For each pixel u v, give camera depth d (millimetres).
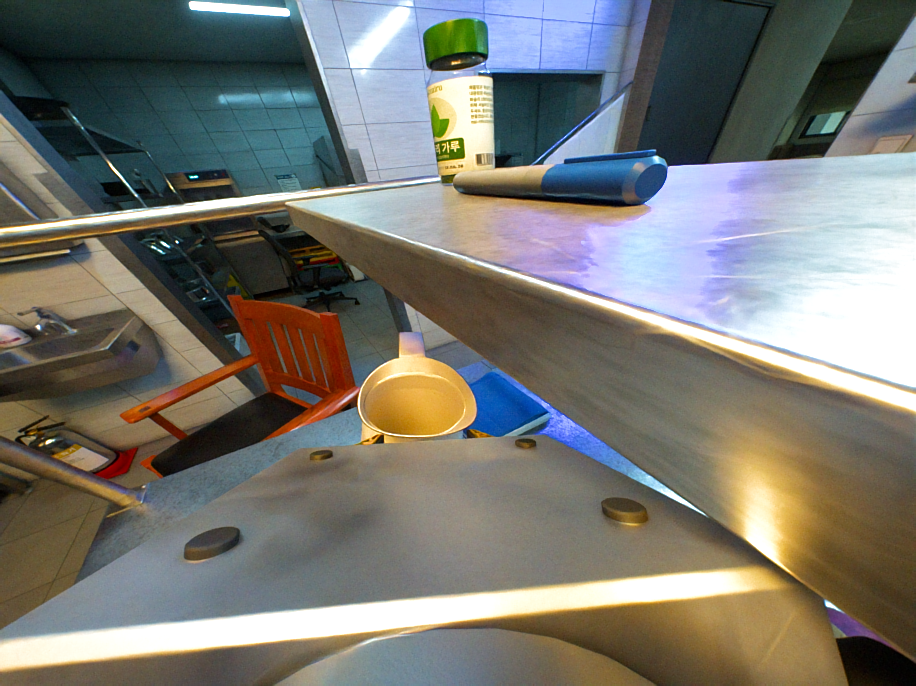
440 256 62
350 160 1271
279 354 2325
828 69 6411
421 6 1092
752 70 1990
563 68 1442
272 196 317
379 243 92
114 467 1439
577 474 64
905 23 4211
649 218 69
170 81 2579
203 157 2942
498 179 136
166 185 2941
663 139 2007
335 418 584
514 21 1245
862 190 74
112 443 1530
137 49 2276
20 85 1993
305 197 329
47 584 1045
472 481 62
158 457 987
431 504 52
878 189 73
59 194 969
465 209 117
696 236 52
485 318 57
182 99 2667
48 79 2311
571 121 3835
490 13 1194
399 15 1080
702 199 85
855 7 3435
